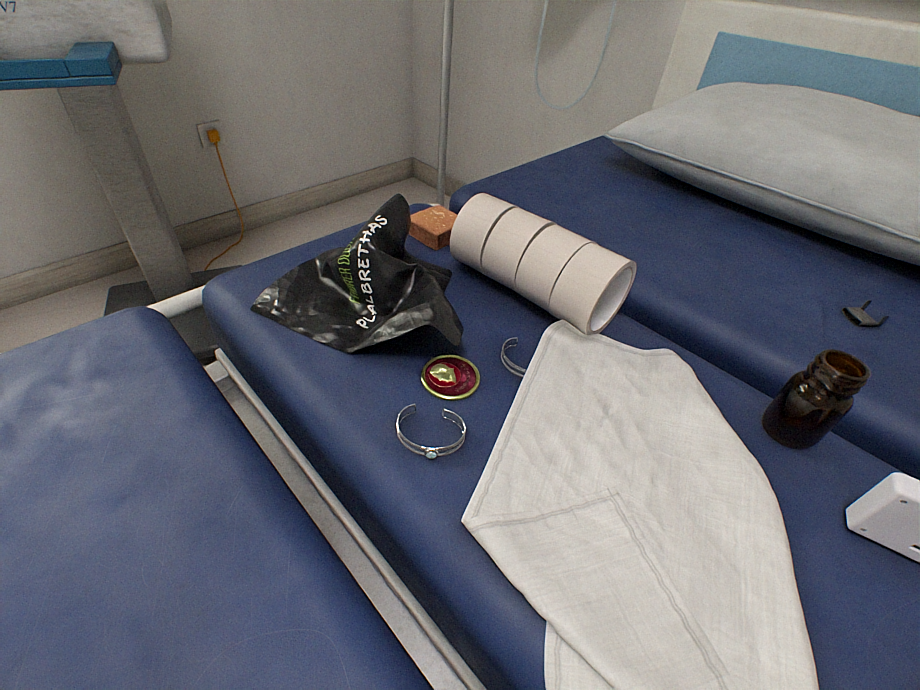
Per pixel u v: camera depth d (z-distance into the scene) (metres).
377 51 1.948
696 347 0.580
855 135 0.679
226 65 1.601
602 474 0.395
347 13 1.784
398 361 0.487
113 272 1.689
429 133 2.211
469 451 0.409
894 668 0.302
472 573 0.337
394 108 2.151
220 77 1.607
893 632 0.318
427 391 0.458
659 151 0.800
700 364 0.505
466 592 0.333
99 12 0.774
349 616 0.313
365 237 0.505
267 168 1.890
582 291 0.476
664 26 1.306
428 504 0.372
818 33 0.953
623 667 0.284
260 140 1.813
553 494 0.380
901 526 0.342
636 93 1.438
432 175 2.305
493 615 0.321
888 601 0.333
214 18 1.508
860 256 0.694
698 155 0.764
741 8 1.027
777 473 0.407
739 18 1.036
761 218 0.771
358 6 1.798
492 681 0.339
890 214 0.622
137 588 0.316
